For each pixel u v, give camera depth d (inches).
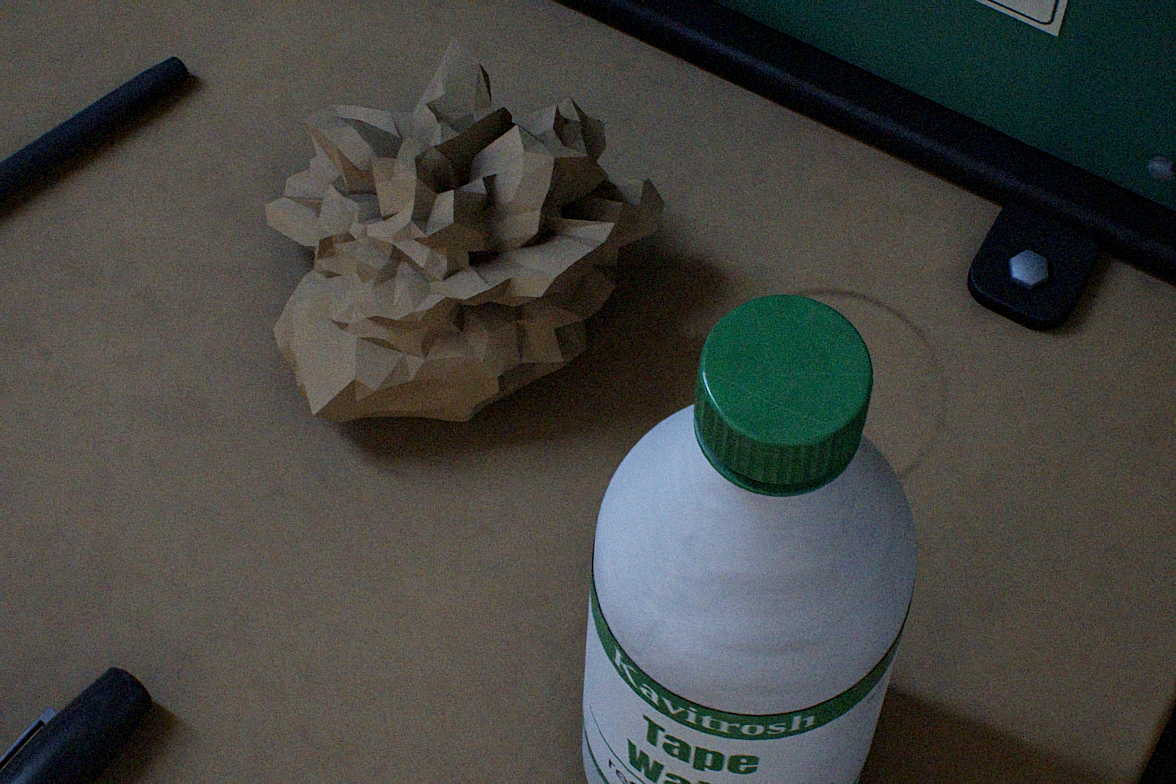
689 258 31.20
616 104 32.06
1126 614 29.44
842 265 31.20
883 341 30.79
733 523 23.02
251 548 29.55
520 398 30.39
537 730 28.74
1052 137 31.00
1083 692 29.05
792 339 22.14
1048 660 29.19
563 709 28.84
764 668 23.78
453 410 29.63
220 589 29.34
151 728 28.65
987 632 29.32
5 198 31.15
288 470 29.96
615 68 32.27
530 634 29.20
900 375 30.62
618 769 26.71
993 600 29.48
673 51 32.25
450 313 28.97
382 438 30.15
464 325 29.17
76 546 29.52
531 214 28.94
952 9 30.12
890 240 31.35
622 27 32.36
